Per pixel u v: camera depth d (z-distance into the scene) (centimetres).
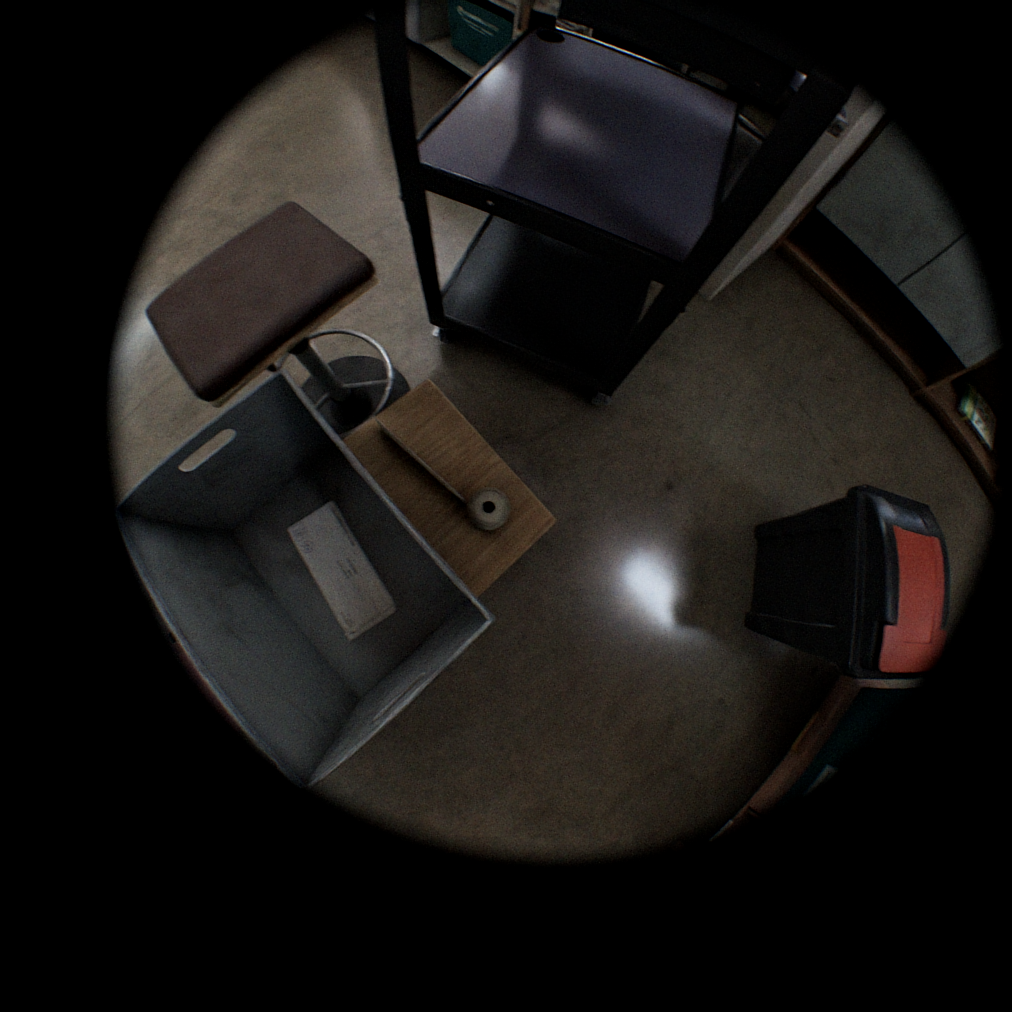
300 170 139.7
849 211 131.7
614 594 110.2
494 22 139.0
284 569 70.7
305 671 59.2
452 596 74.8
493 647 100.4
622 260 67.2
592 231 63.9
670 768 96.8
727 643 110.8
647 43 40.5
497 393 123.8
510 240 120.0
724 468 129.1
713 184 74.9
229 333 53.6
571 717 97.7
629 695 101.9
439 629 69.0
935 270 119.9
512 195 63.2
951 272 115.4
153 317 54.3
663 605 111.5
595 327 115.1
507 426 120.8
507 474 85.0
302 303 56.8
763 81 39.8
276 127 145.8
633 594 111.1
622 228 66.1
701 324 147.0
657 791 94.1
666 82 85.8
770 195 47.4
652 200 69.8
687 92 85.8
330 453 79.3
